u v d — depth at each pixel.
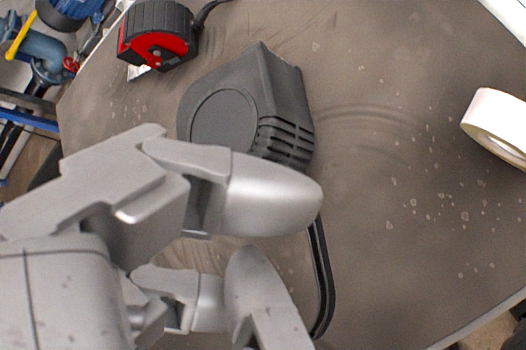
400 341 0.207
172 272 0.148
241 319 0.113
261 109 0.226
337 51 0.264
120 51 0.319
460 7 0.219
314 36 0.277
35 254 0.068
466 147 0.207
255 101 0.230
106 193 0.092
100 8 1.593
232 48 0.320
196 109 0.255
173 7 0.304
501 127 0.151
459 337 0.191
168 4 0.303
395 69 0.239
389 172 0.231
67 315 0.062
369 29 0.253
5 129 1.932
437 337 0.195
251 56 0.238
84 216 0.087
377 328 0.216
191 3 0.362
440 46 0.224
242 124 0.232
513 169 0.189
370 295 0.223
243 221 0.119
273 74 0.236
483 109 0.161
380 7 0.251
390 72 0.240
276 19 0.299
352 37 0.260
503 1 0.202
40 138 2.440
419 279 0.209
